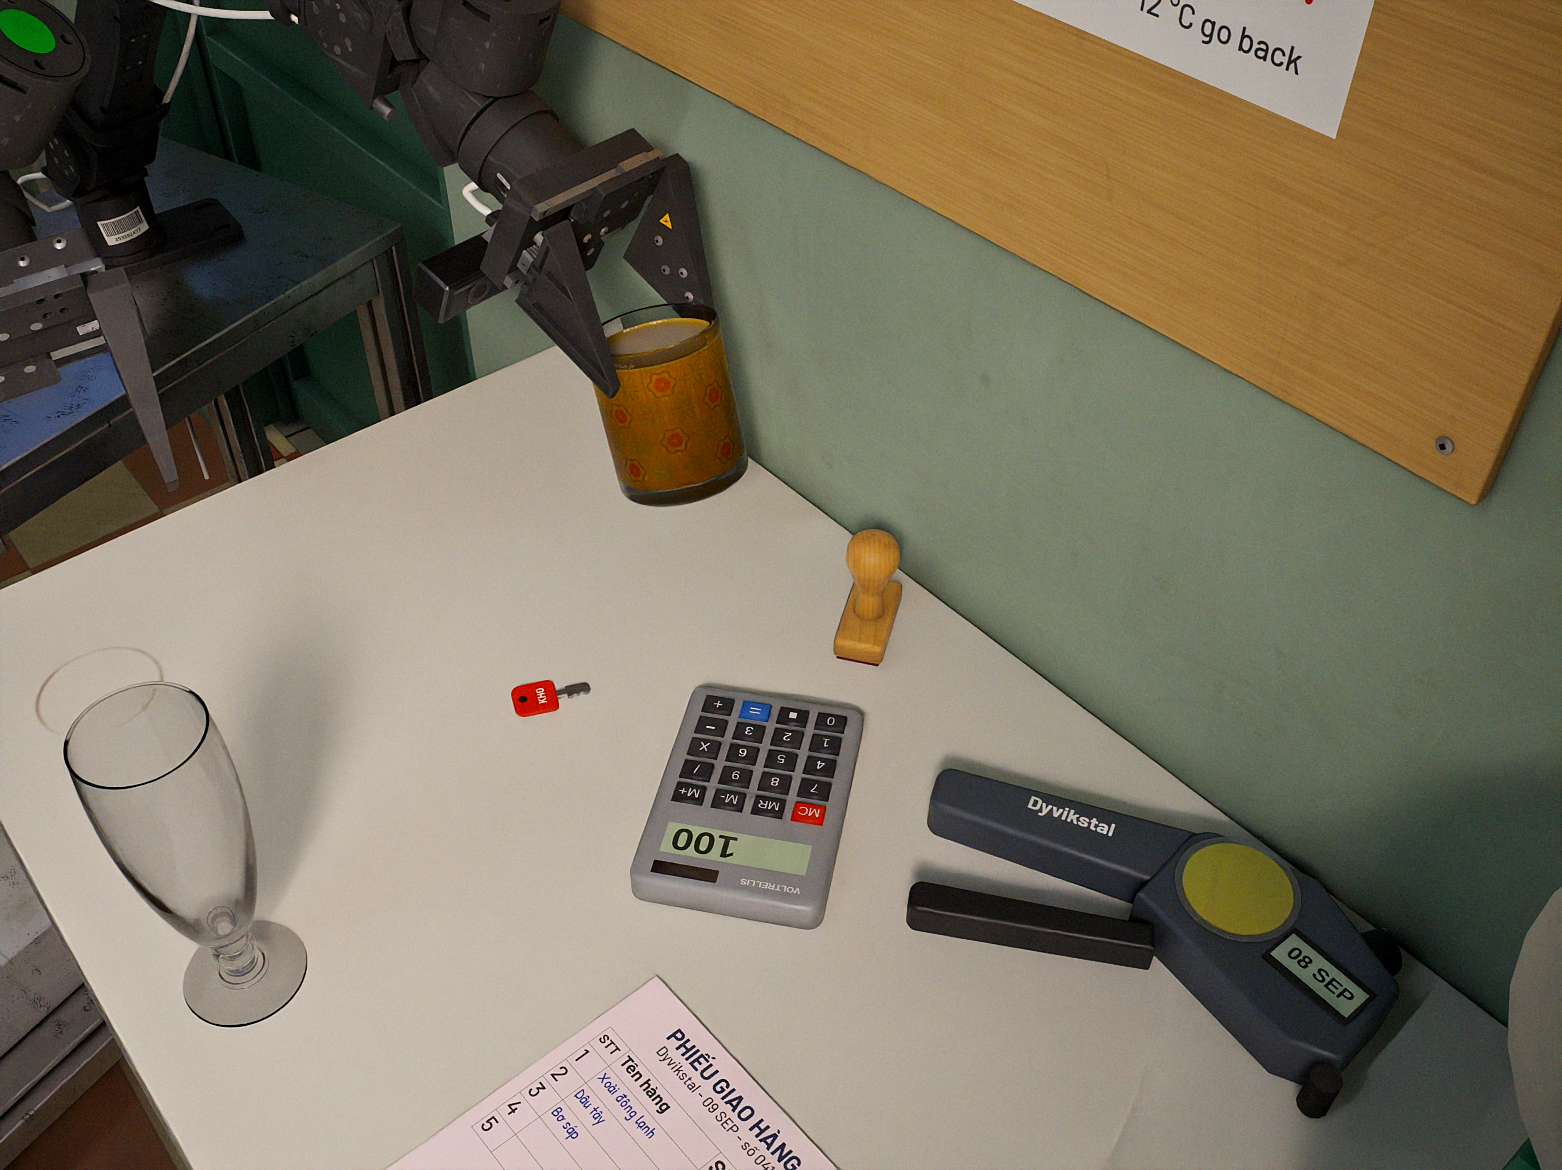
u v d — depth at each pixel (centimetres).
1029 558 82.0
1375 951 68.5
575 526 95.3
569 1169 63.2
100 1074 136.3
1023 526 81.1
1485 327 52.7
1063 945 70.1
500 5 73.3
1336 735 69.4
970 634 88.1
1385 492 61.0
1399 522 61.1
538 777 79.9
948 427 82.4
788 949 71.9
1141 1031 68.5
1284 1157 63.9
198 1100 65.7
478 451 101.2
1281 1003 65.9
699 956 71.6
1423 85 50.4
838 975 70.8
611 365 80.1
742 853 73.8
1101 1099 66.0
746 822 75.5
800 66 76.5
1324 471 63.0
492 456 100.8
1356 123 53.1
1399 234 53.8
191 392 114.9
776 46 77.3
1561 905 46.6
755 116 83.4
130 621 88.7
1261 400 64.0
